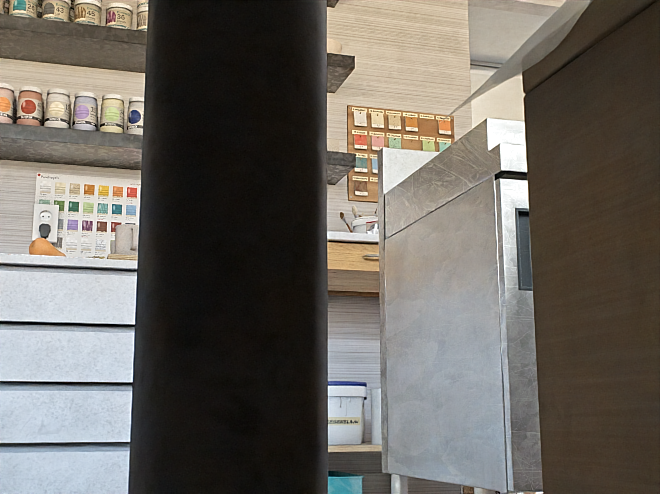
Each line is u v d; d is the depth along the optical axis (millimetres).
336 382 2696
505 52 5172
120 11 3003
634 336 242
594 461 257
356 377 3248
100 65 3170
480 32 4905
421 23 3621
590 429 260
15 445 2449
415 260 1867
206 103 214
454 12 3677
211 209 208
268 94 216
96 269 2604
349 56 3206
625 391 244
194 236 208
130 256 2611
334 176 3254
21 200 3032
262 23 219
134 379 216
